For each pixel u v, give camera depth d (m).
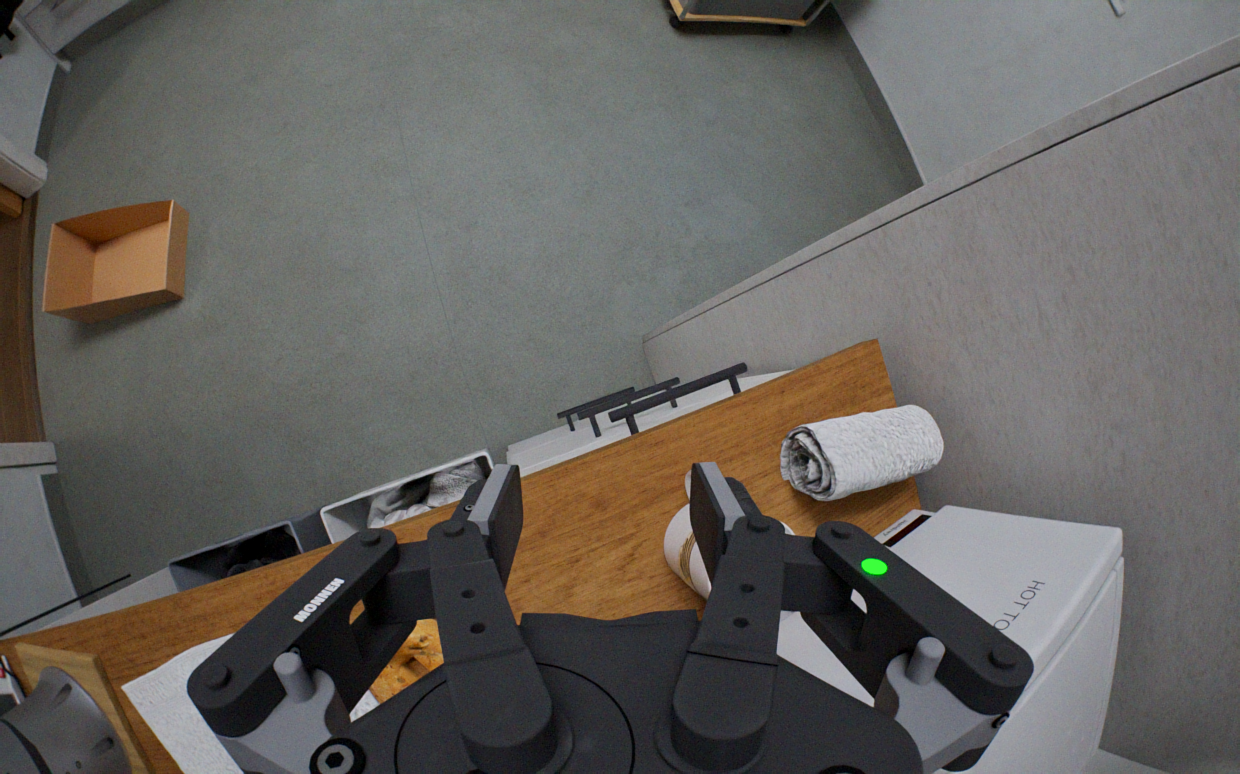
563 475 0.393
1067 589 0.235
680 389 0.513
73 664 0.184
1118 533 0.251
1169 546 0.243
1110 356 0.284
